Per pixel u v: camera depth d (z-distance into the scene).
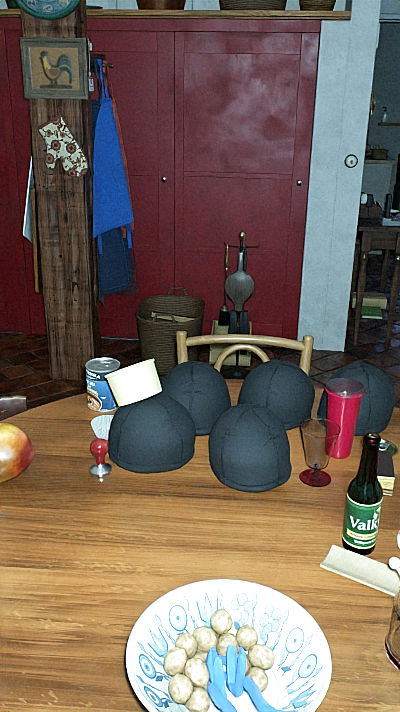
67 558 1.158
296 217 3.892
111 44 3.621
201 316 3.699
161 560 1.157
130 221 3.536
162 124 3.750
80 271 3.443
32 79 3.097
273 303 4.113
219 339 1.907
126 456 1.399
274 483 1.353
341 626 1.022
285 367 1.592
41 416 1.648
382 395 1.555
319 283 4.000
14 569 1.130
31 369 3.818
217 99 3.698
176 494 1.344
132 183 3.900
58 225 3.388
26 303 4.245
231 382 1.855
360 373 1.571
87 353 3.620
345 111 3.620
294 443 1.543
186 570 1.134
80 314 3.545
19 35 3.657
